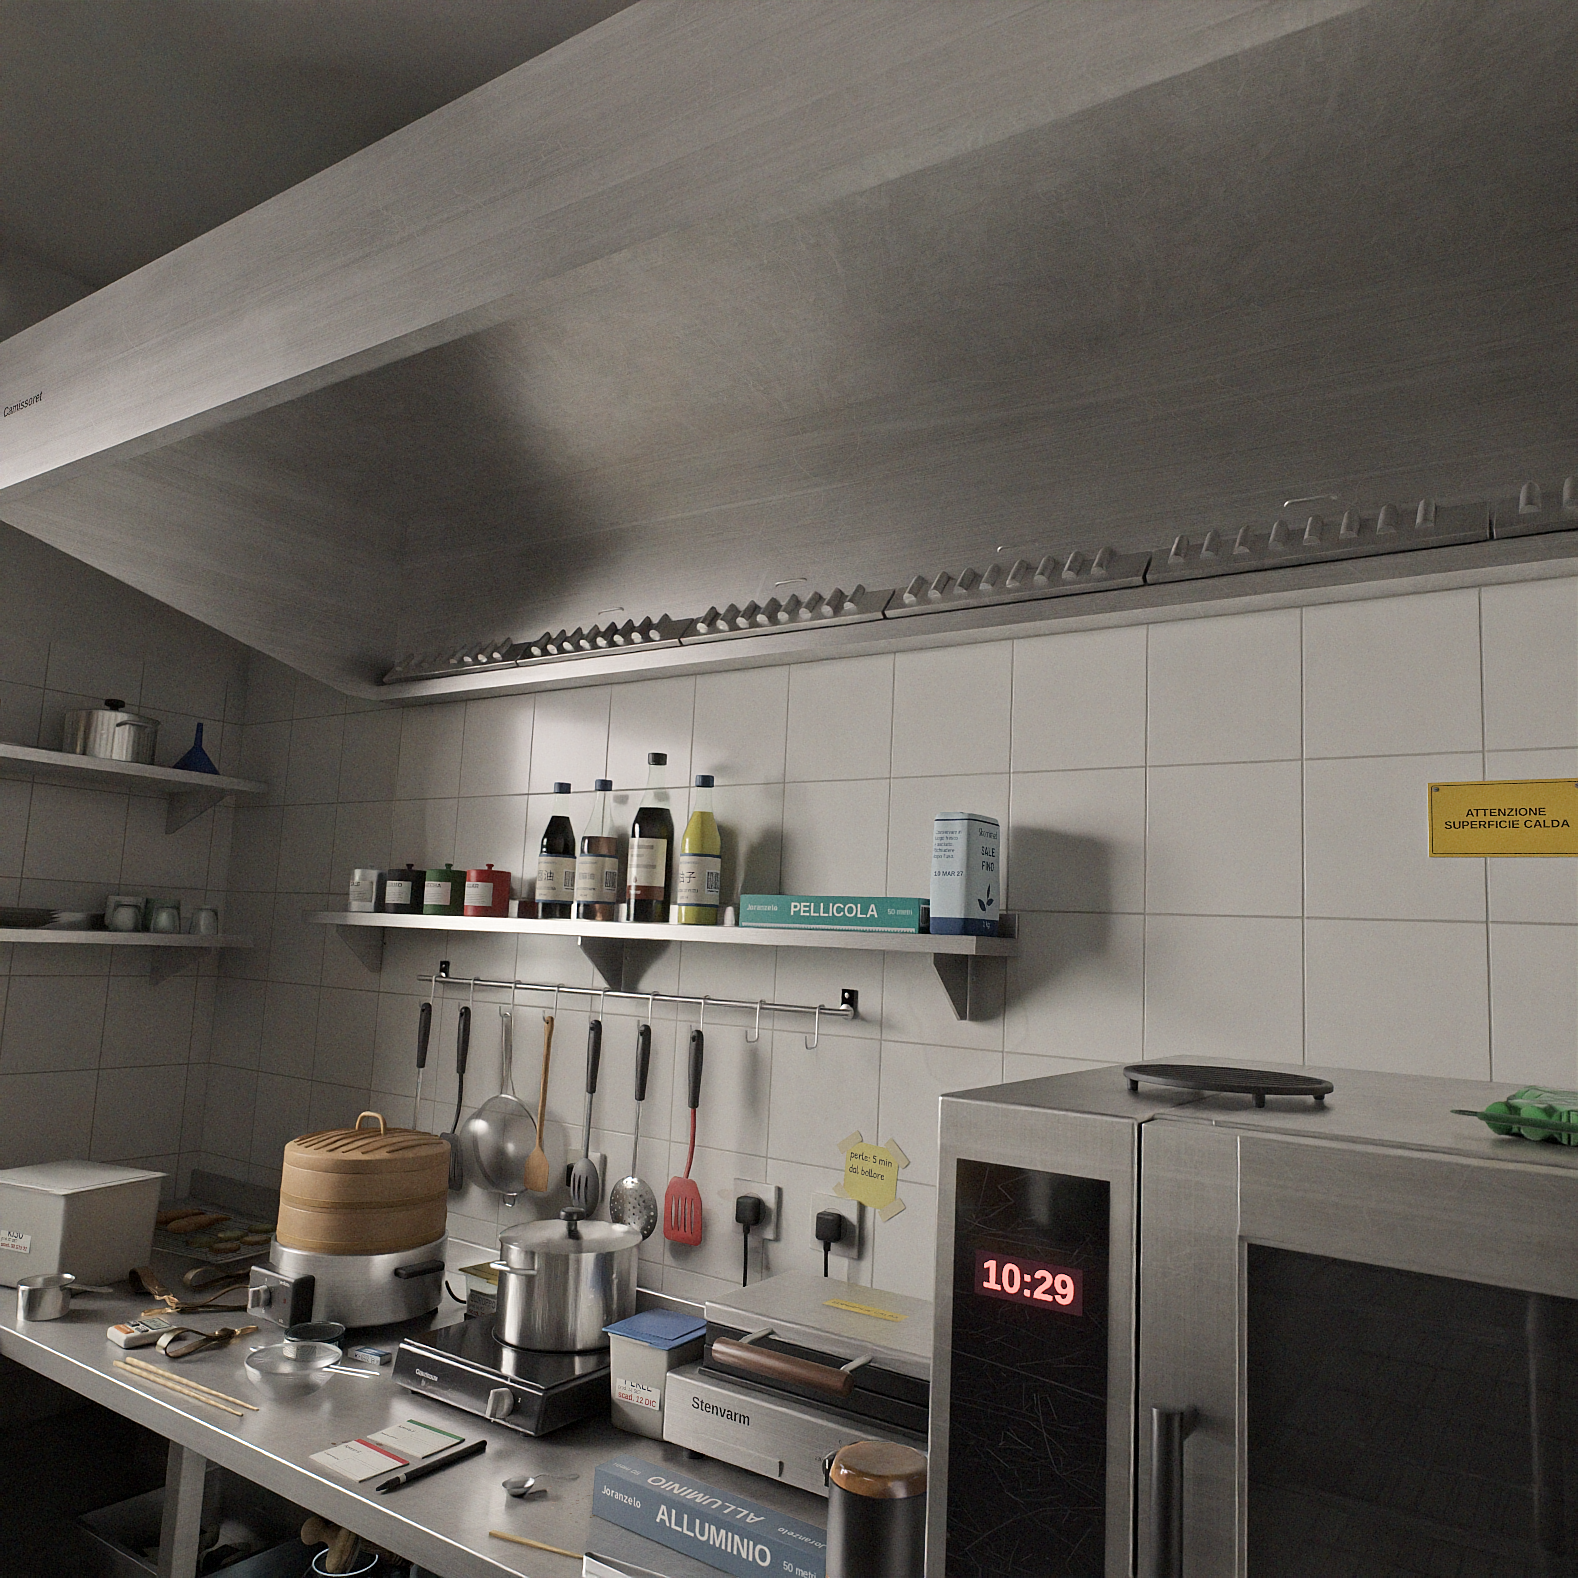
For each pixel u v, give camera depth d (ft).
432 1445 4.913
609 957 6.912
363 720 8.704
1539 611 4.619
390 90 6.529
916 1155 5.810
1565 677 4.544
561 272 3.821
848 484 6.399
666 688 7.092
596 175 3.784
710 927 6.097
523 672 7.455
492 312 4.080
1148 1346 2.930
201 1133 9.201
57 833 8.419
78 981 8.503
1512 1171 2.557
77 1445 7.769
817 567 6.446
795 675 6.574
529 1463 4.805
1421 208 4.584
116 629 8.793
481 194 4.105
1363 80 3.938
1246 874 5.108
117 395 5.438
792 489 6.608
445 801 8.084
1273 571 4.966
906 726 6.139
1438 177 4.401
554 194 3.888
